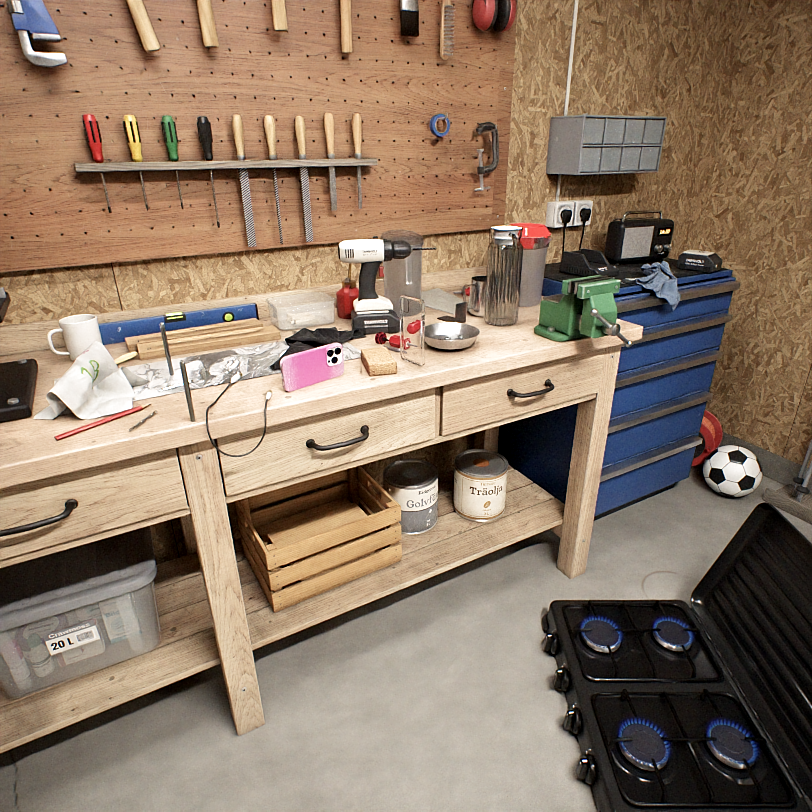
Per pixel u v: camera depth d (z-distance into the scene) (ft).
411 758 4.444
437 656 5.334
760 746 4.190
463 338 4.474
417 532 5.935
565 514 6.093
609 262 6.913
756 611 4.844
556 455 6.692
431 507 5.906
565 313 4.614
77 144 4.177
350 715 4.785
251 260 5.203
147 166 4.290
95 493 3.293
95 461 3.115
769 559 4.896
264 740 4.589
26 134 4.012
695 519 7.262
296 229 5.213
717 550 6.702
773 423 7.929
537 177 6.454
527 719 4.739
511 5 5.161
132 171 4.410
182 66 4.322
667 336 6.313
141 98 4.268
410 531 5.919
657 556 6.612
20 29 3.649
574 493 5.889
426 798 4.169
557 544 6.826
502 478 5.996
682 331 6.232
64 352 4.269
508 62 5.653
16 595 4.056
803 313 7.282
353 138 5.068
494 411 4.678
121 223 4.502
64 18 3.887
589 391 5.196
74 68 4.010
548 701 4.892
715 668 4.870
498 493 6.038
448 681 5.083
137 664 4.459
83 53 4.004
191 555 5.654
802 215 7.050
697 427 7.354
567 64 6.105
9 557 3.217
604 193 7.049
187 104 4.428
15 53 3.829
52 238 4.313
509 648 5.413
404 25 4.861
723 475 7.421
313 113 4.915
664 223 6.774
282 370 3.665
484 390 4.534
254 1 4.398
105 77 4.115
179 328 4.945
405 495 5.732
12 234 4.182
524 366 4.501
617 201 7.208
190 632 4.751
